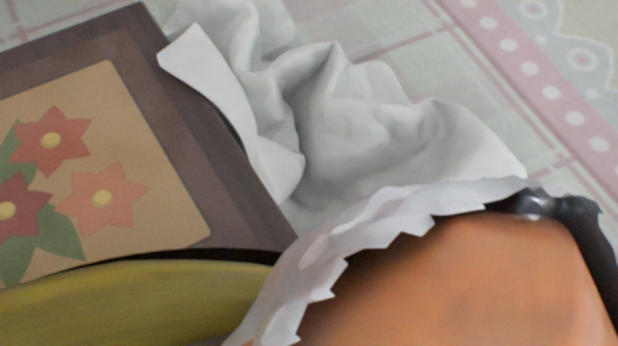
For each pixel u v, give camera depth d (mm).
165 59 358
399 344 149
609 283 199
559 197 209
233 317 227
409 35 509
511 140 463
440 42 506
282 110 394
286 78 392
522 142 462
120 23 378
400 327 152
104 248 309
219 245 311
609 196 442
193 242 311
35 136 339
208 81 358
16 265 304
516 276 164
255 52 432
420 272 165
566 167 453
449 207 181
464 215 184
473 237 172
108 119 345
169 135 341
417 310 155
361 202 188
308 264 175
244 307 228
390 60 497
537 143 462
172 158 334
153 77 359
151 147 337
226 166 332
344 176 405
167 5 520
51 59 364
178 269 238
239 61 385
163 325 219
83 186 325
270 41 463
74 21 510
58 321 213
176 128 343
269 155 386
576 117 474
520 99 481
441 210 181
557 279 168
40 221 315
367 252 181
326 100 380
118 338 215
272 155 387
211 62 368
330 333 155
